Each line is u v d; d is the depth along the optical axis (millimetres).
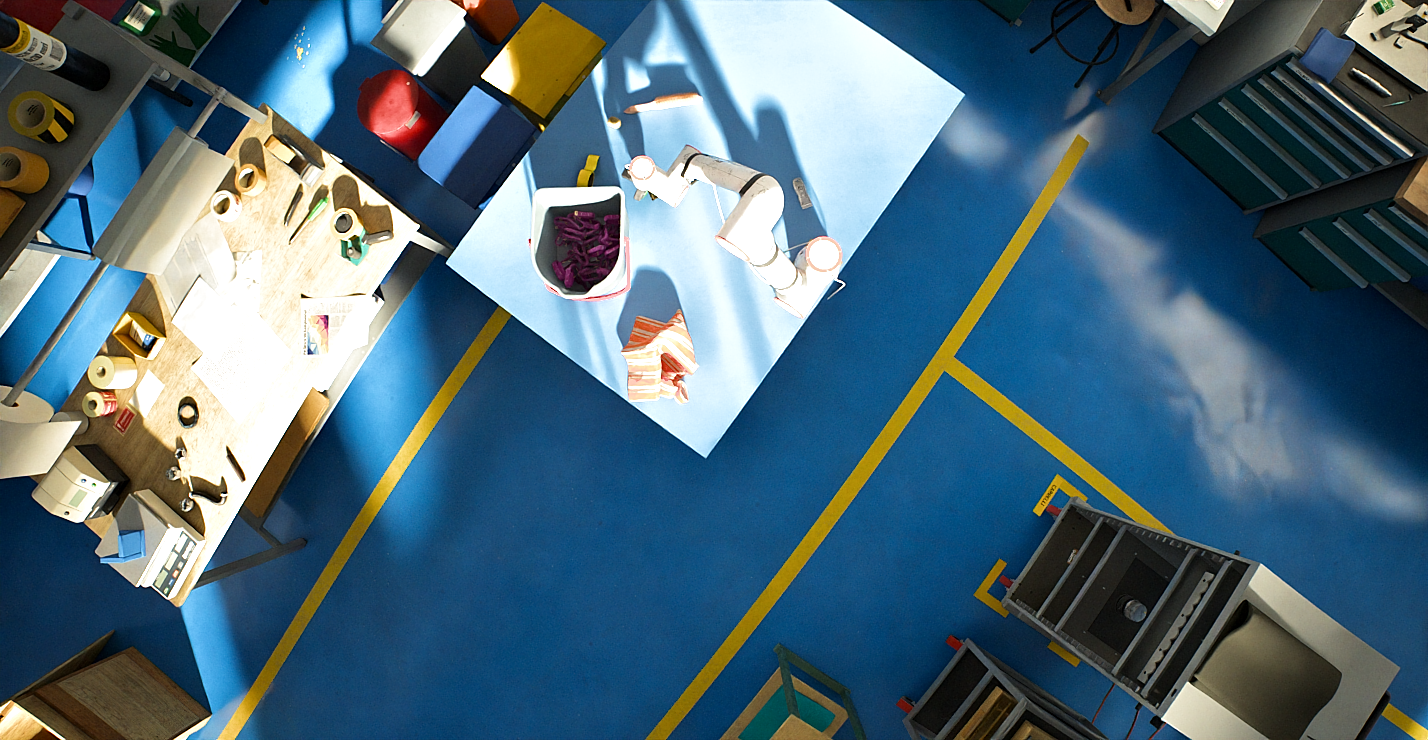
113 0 2562
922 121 2411
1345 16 2211
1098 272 3171
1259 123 2623
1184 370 3151
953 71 3214
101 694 2773
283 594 3100
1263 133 2643
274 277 2264
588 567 3111
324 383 2842
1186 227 3183
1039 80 3214
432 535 3116
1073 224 3181
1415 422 3139
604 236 2302
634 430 3138
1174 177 3194
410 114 2745
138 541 2080
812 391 3146
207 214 2274
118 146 3202
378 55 3219
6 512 3114
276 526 3115
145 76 1520
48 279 3170
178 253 2268
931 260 3172
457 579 3107
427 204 3184
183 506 2209
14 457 1860
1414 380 3149
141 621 3089
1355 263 2765
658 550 3115
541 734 3074
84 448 2165
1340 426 3138
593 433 3138
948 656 3092
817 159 2404
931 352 3154
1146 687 1822
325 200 2257
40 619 3089
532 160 2404
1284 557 3107
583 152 2405
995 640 3095
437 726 3073
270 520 3116
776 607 3103
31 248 2851
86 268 3172
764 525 3120
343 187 2278
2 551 3105
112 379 2143
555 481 3128
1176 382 3148
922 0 3231
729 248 1877
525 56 2573
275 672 3081
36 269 2976
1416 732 3065
